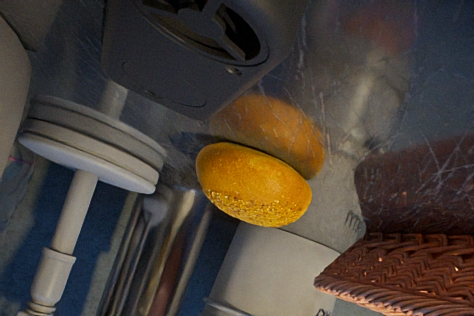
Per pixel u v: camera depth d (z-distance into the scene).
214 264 0.829
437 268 0.304
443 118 0.164
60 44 0.220
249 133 0.256
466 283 0.272
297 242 0.608
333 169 0.268
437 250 0.321
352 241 0.506
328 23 0.132
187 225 0.545
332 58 0.149
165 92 0.173
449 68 0.133
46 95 0.328
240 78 0.138
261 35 0.111
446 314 0.268
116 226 0.796
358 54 0.142
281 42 0.112
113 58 0.157
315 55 0.151
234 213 0.307
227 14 0.120
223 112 0.236
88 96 0.293
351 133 0.206
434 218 0.298
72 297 0.790
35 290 0.465
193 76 0.148
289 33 0.111
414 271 0.319
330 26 0.133
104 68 0.172
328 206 0.372
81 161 0.425
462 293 0.268
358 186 0.285
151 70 0.156
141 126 0.323
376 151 0.217
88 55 0.222
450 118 0.162
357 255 0.398
